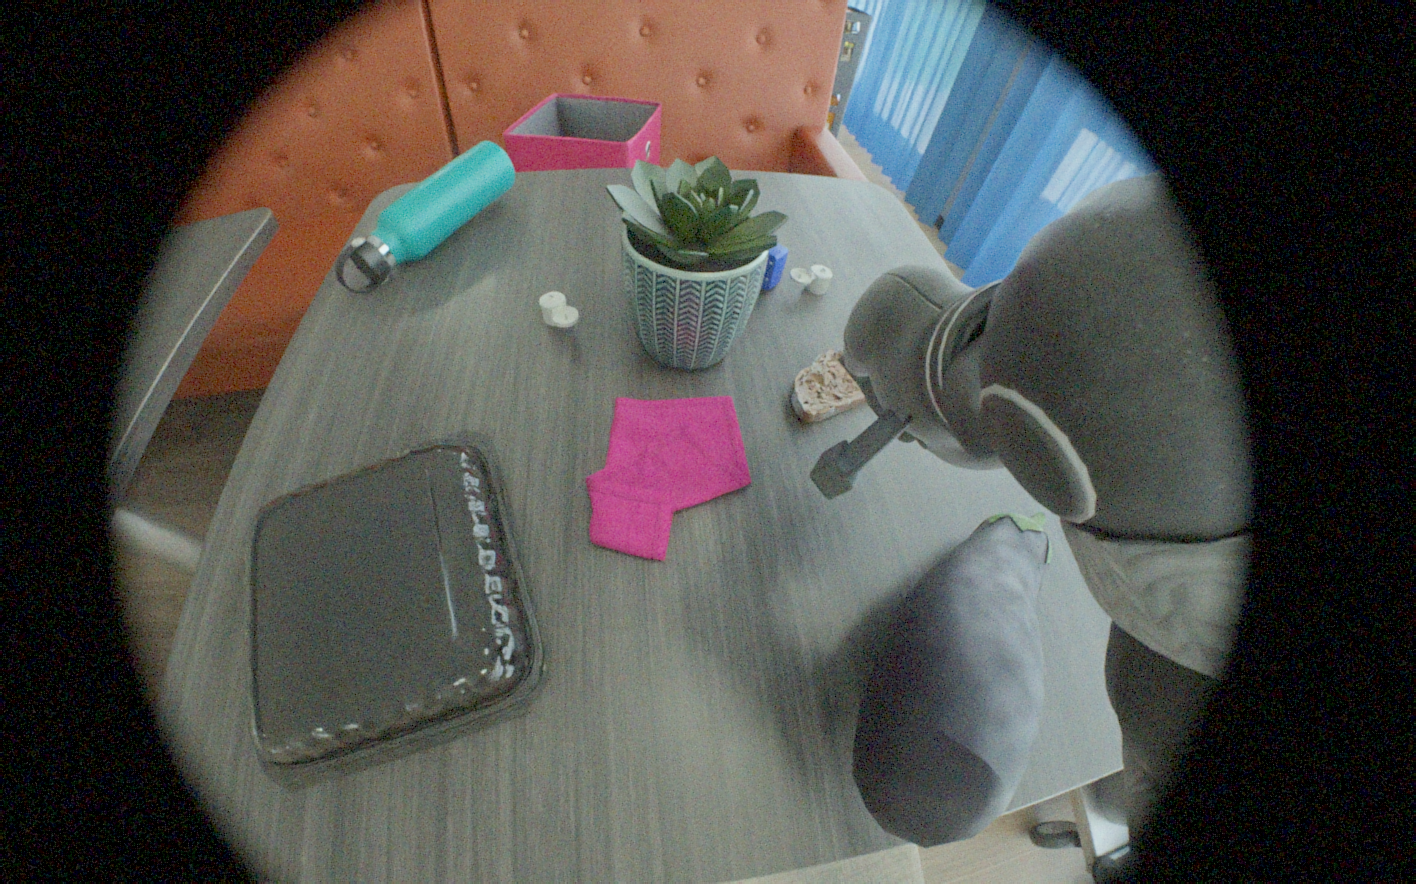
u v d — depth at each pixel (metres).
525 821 0.253
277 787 0.242
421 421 0.393
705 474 0.374
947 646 0.218
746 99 1.035
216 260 0.516
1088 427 0.063
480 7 0.805
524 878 0.236
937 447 0.197
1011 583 0.254
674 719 0.291
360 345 0.437
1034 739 0.193
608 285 0.498
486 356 0.435
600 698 0.294
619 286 0.498
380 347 0.436
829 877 0.452
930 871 0.805
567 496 0.366
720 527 0.361
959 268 1.893
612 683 0.299
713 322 0.364
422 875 0.230
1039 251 0.071
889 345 0.179
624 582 0.335
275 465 0.361
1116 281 0.054
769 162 1.169
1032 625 0.231
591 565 0.339
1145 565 0.067
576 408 0.409
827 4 0.871
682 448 0.391
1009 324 0.075
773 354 0.459
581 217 0.568
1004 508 0.387
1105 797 0.704
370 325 0.452
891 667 0.234
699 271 0.355
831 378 0.429
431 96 0.934
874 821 0.263
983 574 0.260
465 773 0.263
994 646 0.211
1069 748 0.285
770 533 0.361
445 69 0.894
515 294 0.483
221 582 0.305
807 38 0.927
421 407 0.401
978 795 0.173
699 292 0.333
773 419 0.417
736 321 0.378
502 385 0.418
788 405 0.427
